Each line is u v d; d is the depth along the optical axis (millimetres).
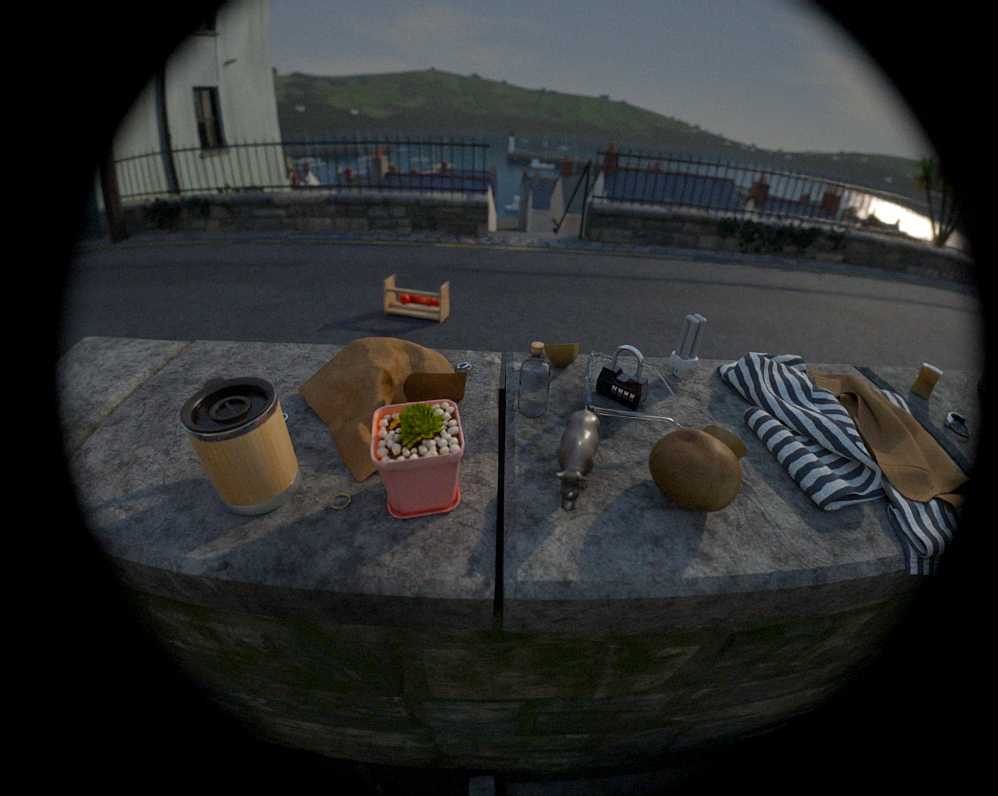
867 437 503
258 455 342
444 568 342
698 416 546
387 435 370
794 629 437
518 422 517
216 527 351
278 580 322
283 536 353
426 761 731
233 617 398
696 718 626
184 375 557
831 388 595
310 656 443
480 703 526
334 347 650
